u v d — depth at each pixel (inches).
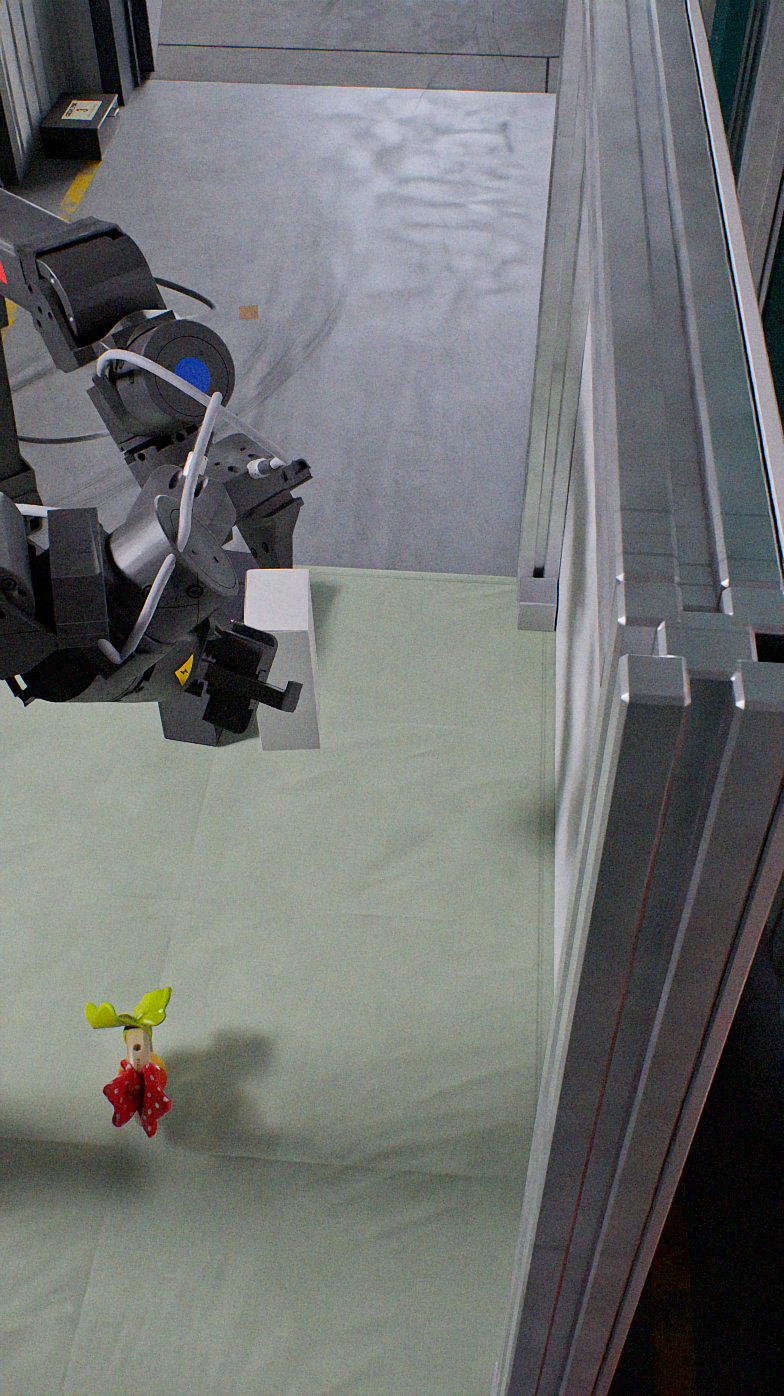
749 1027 78.34
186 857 44.71
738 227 17.40
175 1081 39.10
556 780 46.20
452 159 157.30
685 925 13.86
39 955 42.09
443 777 47.08
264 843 45.10
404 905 43.34
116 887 43.88
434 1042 39.93
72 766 47.51
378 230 145.42
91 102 159.61
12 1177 37.12
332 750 47.98
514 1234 35.97
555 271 43.14
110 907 43.34
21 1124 38.20
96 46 163.38
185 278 138.49
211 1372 33.61
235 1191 36.82
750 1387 64.86
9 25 147.73
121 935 42.59
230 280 138.17
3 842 45.18
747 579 12.64
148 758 47.75
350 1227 36.12
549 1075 18.25
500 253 141.81
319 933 42.61
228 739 48.37
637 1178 18.00
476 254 141.68
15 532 25.38
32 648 25.28
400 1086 38.96
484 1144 37.72
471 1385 33.37
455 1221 36.22
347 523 110.70
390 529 110.14
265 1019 40.49
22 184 153.37
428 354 128.33
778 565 12.78
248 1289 35.01
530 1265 20.36
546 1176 18.19
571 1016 15.31
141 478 35.20
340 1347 34.01
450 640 51.87
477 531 109.91
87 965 41.83
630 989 15.42
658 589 12.54
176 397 32.18
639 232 17.32
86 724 48.91
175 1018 40.53
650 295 16.23
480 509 111.90
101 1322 34.45
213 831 45.47
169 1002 40.91
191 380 32.35
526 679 50.39
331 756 47.78
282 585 35.75
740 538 13.05
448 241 143.66
